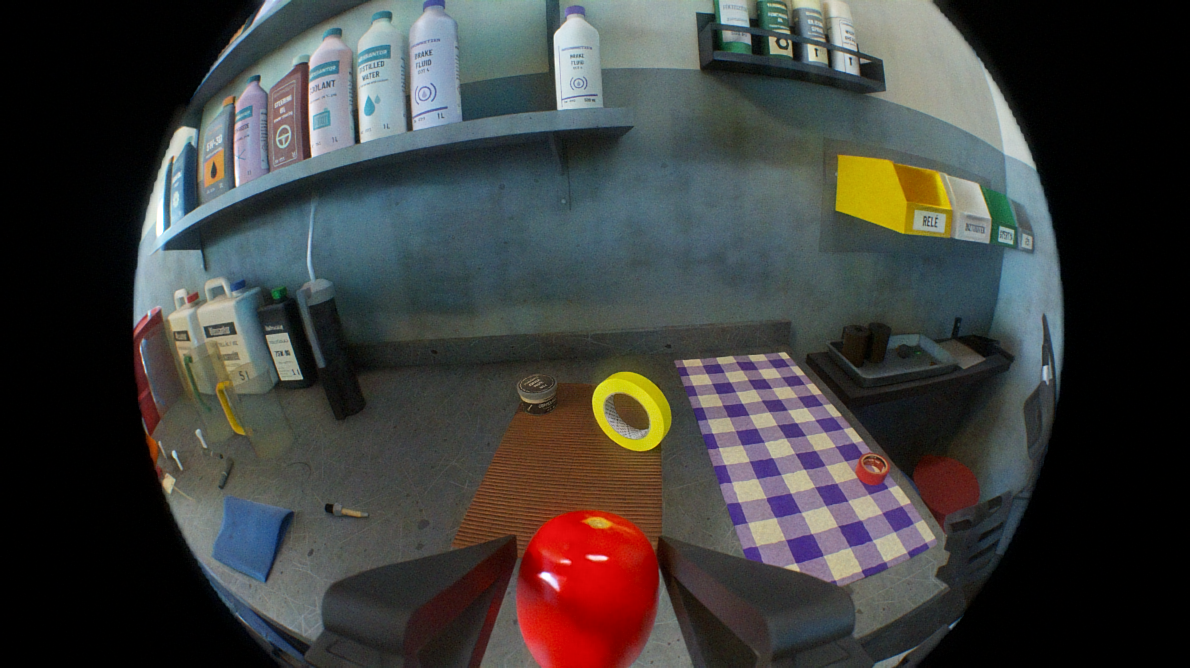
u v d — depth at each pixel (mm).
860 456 508
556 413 687
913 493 416
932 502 842
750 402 677
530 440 620
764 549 393
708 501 481
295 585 320
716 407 673
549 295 839
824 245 802
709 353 867
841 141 708
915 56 598
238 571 295
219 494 423
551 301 844
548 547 108
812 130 704
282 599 291
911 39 577
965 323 894
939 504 823
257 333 734
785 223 785
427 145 512
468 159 723
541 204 765
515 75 661
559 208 757
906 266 823
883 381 719
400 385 796
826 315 872
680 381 768
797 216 779
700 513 464
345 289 818
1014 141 557
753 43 632
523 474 547
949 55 565
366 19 576
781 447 557
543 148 721
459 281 821
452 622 85
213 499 406
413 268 806
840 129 699
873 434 1035
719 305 856
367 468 550
